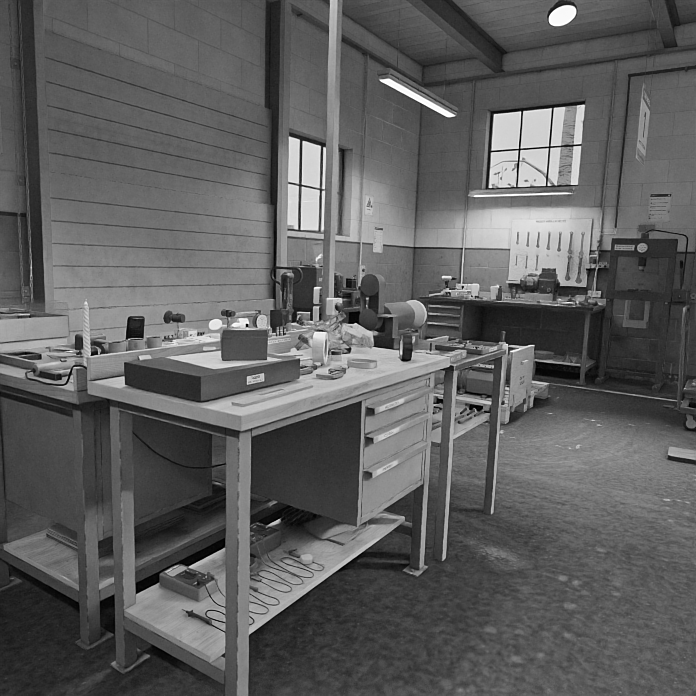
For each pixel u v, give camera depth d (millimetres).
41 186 3728
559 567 2550
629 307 6772
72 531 2216
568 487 3488
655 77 6575
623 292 6602
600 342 7173
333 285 2706
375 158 7290
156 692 1740
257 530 2214
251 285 5534
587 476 3685
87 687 1751
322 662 1895
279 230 5671
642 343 6924
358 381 1832
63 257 3974
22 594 2212
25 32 3639
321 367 2049
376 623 2110
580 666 1919
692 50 6363
